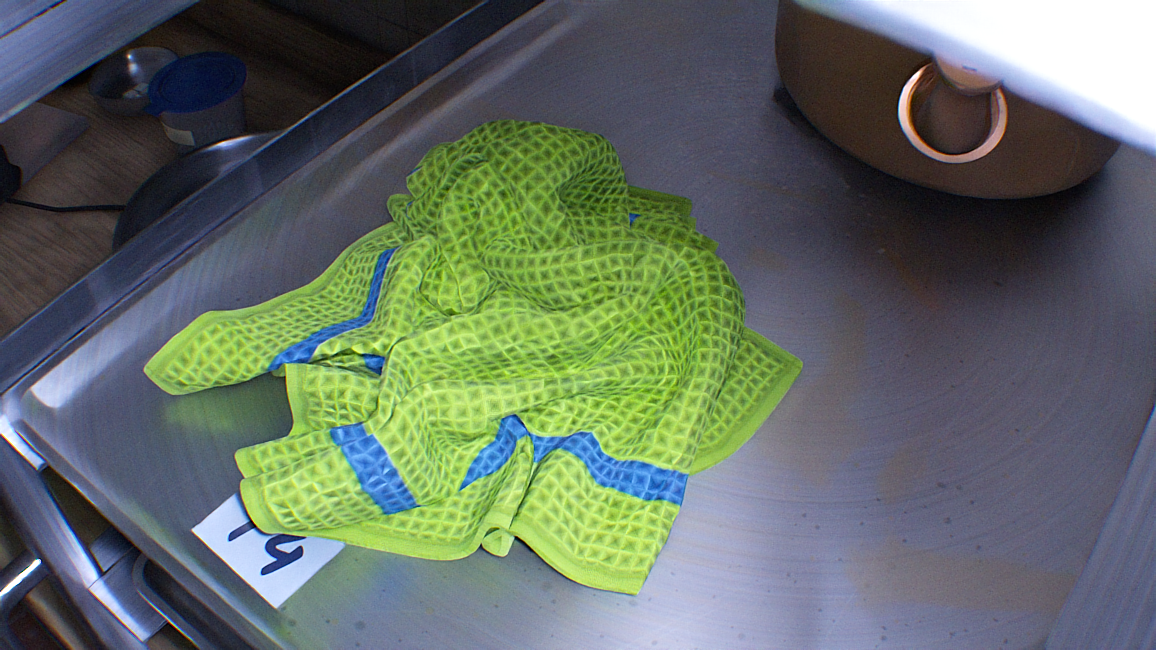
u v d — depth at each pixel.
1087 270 0.505
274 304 0.465
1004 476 0.424
